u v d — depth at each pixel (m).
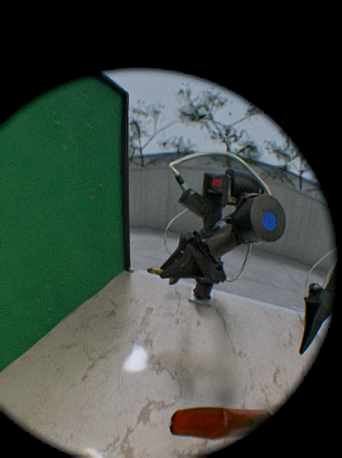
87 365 0.252
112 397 0.192
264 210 0.113
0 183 0.140
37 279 0.275
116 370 0.248
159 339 0.324
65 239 0.328
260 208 0.114
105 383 0.218
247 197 0.141
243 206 0.141
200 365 0.248
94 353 0.283
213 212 0.376
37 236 0.255
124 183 0.458
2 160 0.122
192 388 0.202
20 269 0.229
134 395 0.198
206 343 0.300
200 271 0.223
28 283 0.253
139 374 0.241
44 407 0.141
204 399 0.175
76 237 0.357
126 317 0.394
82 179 0.310
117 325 0.366
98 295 0.483
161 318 0.390
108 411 0.164
